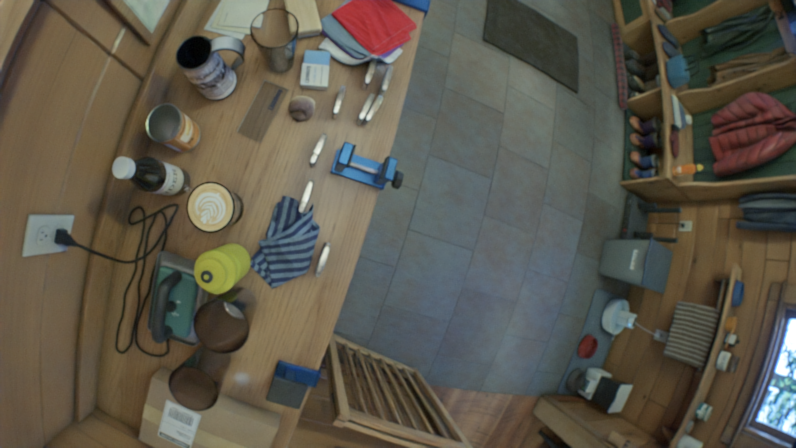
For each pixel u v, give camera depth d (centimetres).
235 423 58.0
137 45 51.2
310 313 64.6
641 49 146.0
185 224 65.6
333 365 109.7
